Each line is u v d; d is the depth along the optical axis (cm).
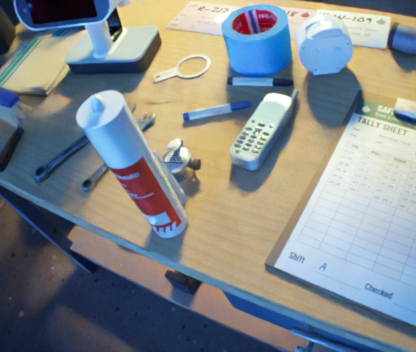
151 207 45.9
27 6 63.8
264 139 55.5
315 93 62.3
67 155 64.5
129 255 131.3
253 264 47.3
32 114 75.1
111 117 35.4
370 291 41.7
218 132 61.4
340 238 46.3
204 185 55.9
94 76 77.9
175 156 56.0
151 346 131.5
